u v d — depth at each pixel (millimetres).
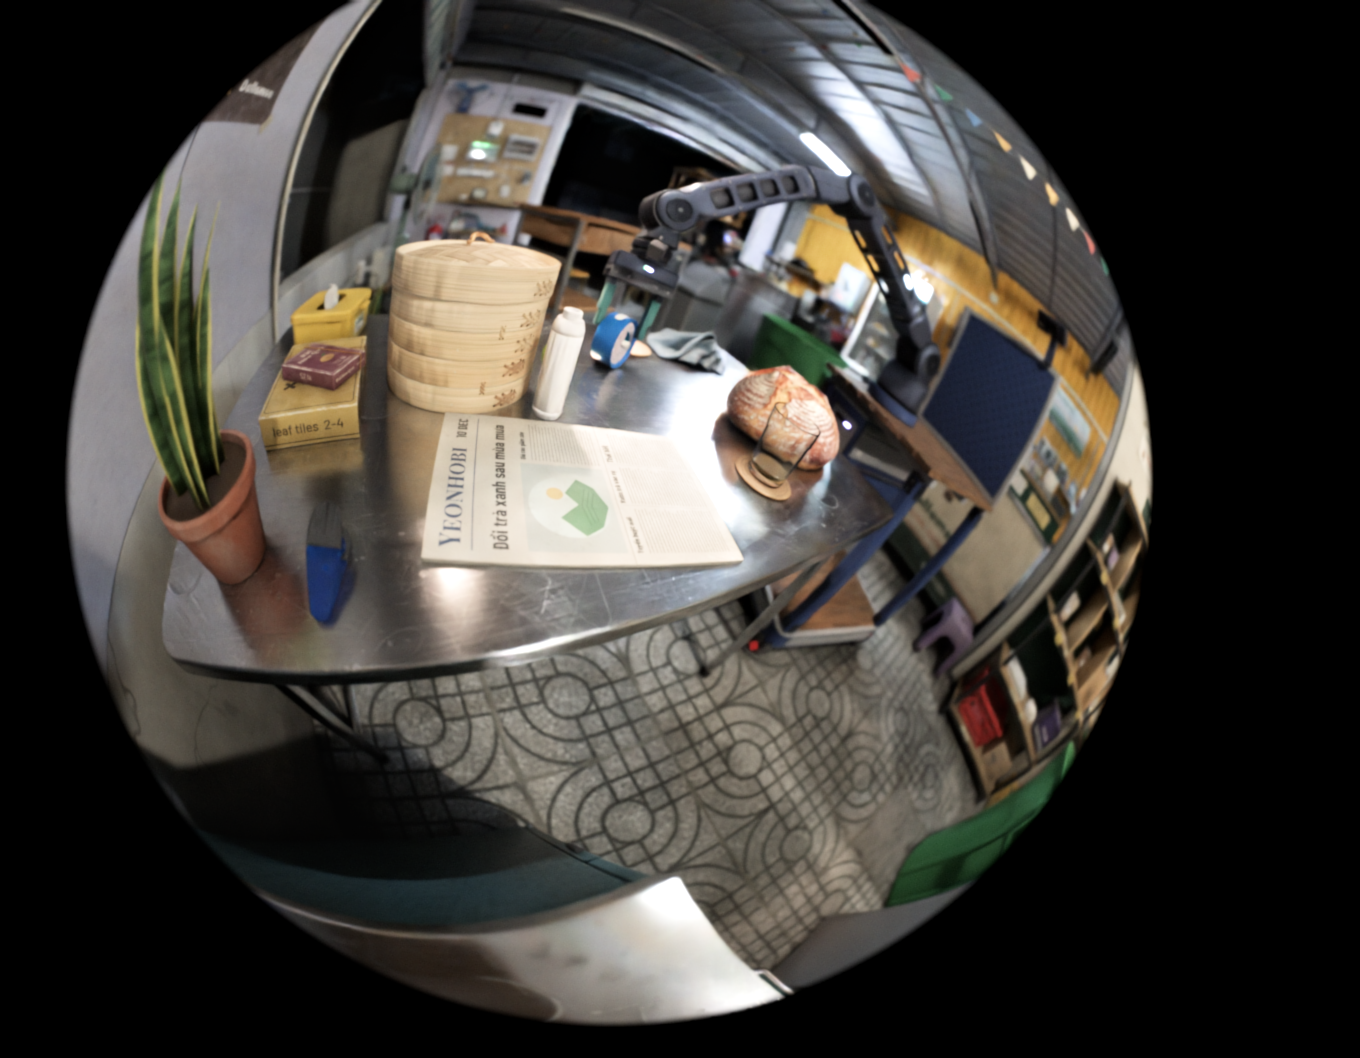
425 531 273
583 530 327
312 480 269
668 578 321
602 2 709
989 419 775
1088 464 953
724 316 3158
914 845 419
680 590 314
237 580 165
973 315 798
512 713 801
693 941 55
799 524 446
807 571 718
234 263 280
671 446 478
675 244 514
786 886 440
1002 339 666
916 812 568
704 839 605
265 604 172
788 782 764
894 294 678
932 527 1556
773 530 419
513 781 657
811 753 852
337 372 304
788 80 1275
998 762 488
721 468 487
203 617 128
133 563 98
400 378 381
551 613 263
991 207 906
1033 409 552
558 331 381
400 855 233
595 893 103
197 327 91
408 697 730
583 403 507
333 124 1220
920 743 862
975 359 826
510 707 812
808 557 401
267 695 375
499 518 308
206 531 120
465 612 241
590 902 82
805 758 836
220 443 150
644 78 2222
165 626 92
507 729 763
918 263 2648
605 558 311
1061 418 1309
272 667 144
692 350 762
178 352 82
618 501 369
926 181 1496
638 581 309
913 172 1531
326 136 1249
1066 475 1235
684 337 814
